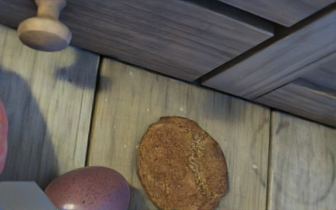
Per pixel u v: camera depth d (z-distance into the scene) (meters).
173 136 0.623
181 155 0.619
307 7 0.508
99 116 0.604
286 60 0.592
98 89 0.614
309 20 0.533
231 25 0.545
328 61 0.586
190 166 0.626
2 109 0.483
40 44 0.520
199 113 0.655
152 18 0.546
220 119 0.665
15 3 0.542
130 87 0.627
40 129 0.574
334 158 0.723
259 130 0.685
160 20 0.548
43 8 0.524
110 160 0.598
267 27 0.552
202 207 0.621
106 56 0.624
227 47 0.580
